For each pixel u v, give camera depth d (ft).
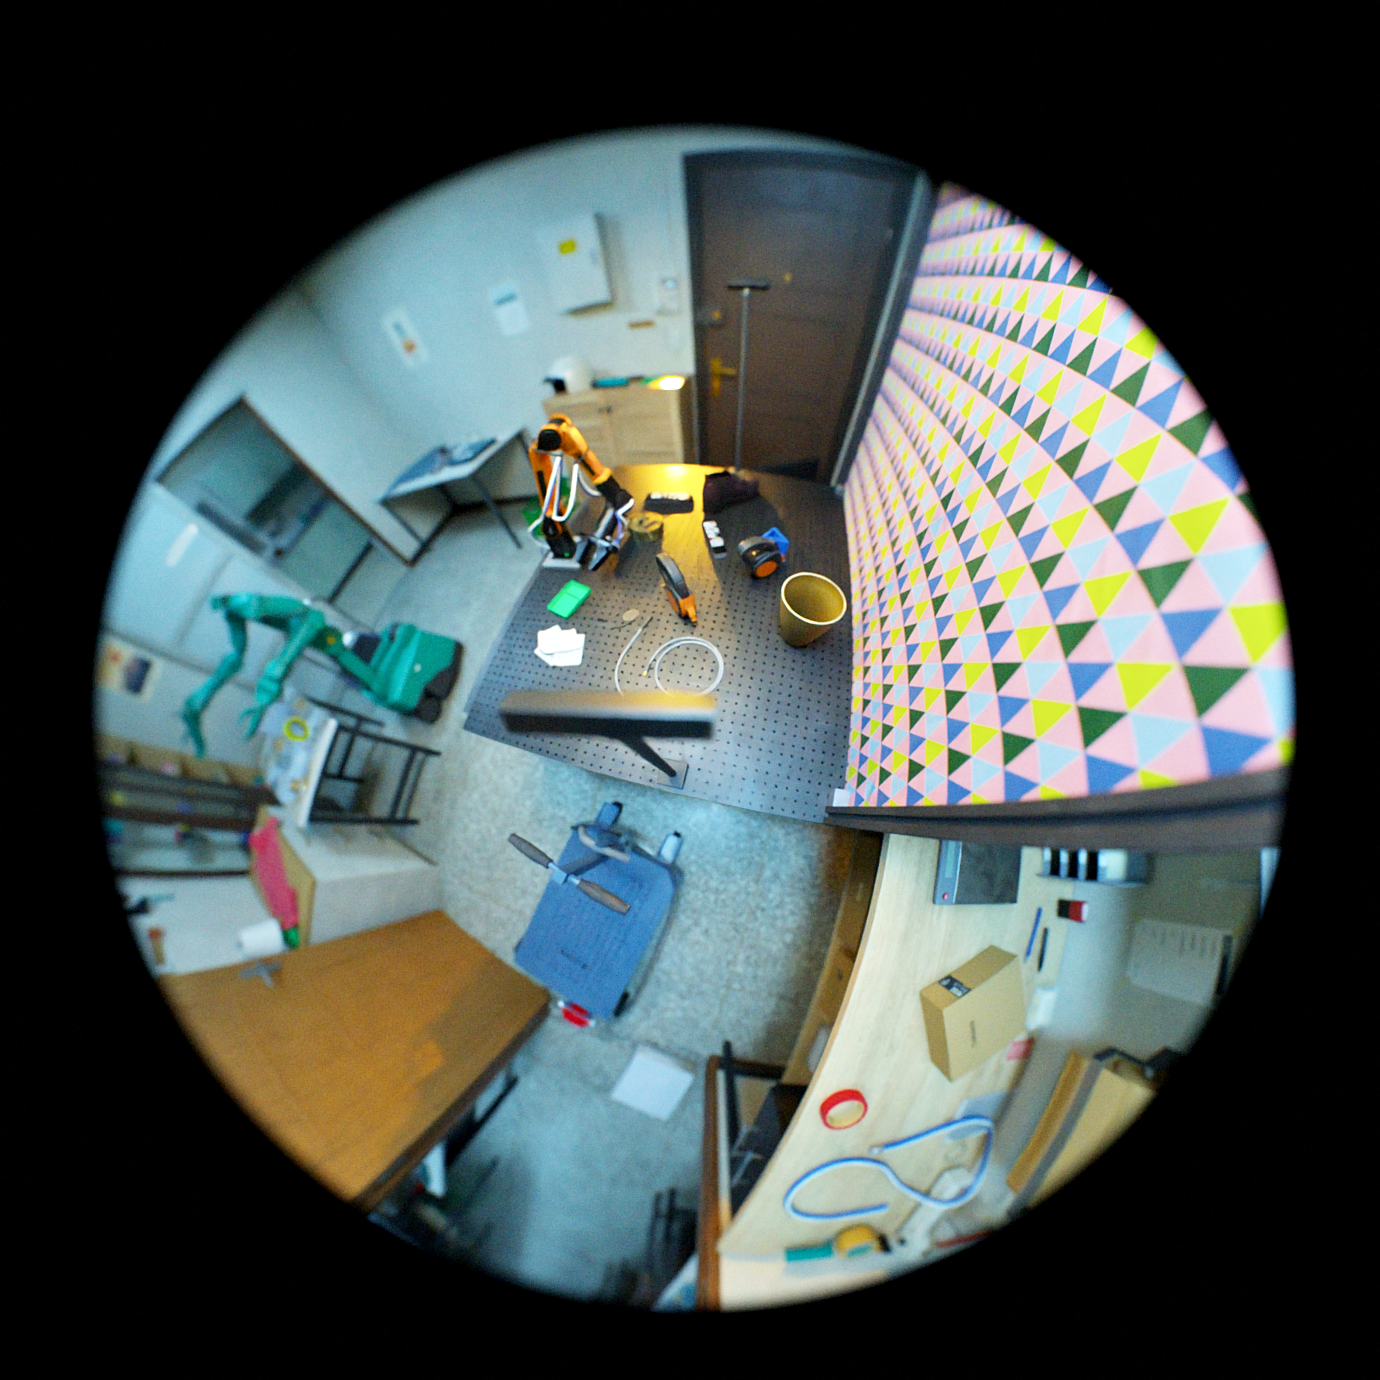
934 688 1.167
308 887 1.897
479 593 6.321
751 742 2.121
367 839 3.612
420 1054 1.496
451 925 3.798
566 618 2.552
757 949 3.740
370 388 3.143
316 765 2.521
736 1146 1.228
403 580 7.013
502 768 4.844
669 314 2.660
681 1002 3.508
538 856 1.953
